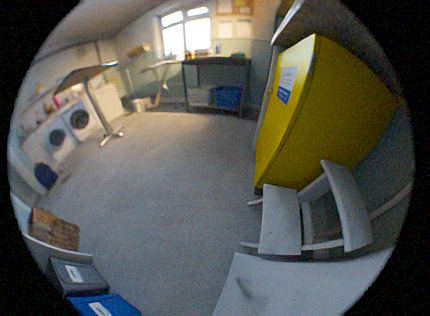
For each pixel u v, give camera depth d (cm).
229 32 93.4
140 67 168.5
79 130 114.6
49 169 45.2
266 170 45.1
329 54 8.5
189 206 60.2
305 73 16.0
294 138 29.4
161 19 89.4
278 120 37.2
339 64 8.4
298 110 23.1
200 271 34.5
